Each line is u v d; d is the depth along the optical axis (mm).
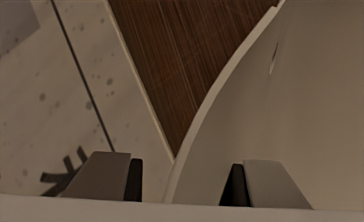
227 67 110
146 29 261
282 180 114
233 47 258
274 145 151
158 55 259
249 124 127
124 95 253
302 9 150
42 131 253
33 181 251
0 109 255
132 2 262
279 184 112
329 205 183
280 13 123
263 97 133
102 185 104
